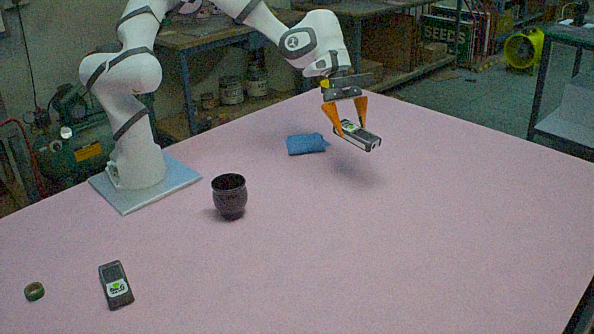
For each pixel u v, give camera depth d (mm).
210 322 896
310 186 1325
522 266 994
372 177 1355
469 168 1380
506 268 993
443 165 1401
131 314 915
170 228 1172
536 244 1056
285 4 3521
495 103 3771
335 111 1231
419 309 906
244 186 1172
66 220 1213
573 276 952
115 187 1317
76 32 2557
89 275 1019
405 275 994
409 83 4230
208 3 3131
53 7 2405
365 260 1043
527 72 4483
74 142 2371
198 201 1277
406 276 991
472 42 4377
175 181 1350
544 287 932
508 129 3328
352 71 3577
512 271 983
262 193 1302
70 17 2498
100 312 919
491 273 982
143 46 1174
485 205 1208
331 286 975
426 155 1460
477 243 1074
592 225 1104
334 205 1238
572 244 1046
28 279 1005
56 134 2346
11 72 2362
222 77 3307
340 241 1106
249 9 1277
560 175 1324
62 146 2330
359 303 929
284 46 1237
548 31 2528
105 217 1222
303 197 1277
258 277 1007
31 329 871
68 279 1007
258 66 3352
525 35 4212
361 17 3264
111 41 2736
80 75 1198
